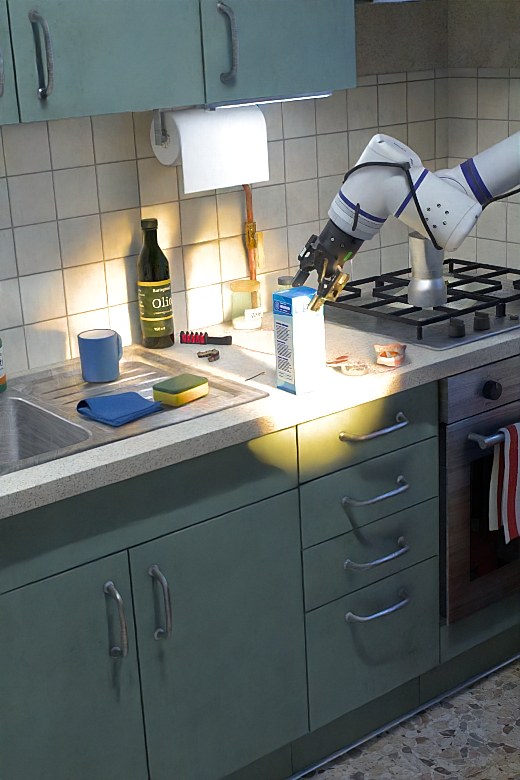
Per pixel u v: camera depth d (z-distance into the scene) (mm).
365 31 2858
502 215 3024
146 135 2532
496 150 2133
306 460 2260
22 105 1987
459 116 3061
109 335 2397
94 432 2064
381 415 2364
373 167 2041
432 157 3089
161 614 2116
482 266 3027
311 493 2288
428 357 2409
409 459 2445
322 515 2320
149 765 2176
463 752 2591
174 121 2401
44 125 2379
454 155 3106
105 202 2504
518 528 2581
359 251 2997
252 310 2668
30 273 2430
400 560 2496
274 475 2216
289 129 2772
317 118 2818
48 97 2014
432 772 2529
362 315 2741
